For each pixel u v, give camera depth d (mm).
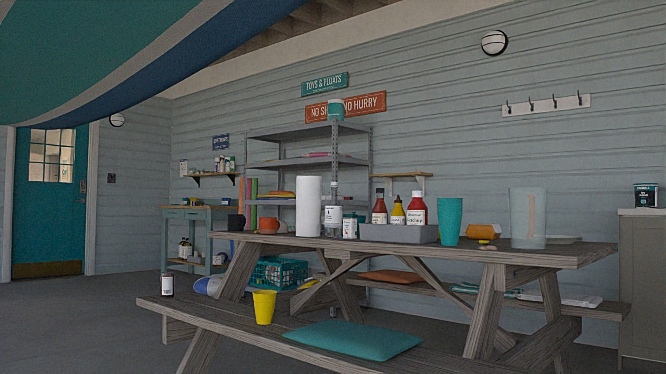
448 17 3622
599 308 1977
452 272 3558
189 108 6178
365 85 4207
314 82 4577
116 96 1114
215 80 5750
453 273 3552
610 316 1900
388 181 3911
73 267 5483
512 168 3264
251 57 5283
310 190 2073
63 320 3342
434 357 1326
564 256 1281
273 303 1701
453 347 2868
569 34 3032
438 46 3701
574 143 2992
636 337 2358
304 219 2068
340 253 1846
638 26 2754
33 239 5151
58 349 2656
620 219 2449
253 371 2406
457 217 1614
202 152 5916
